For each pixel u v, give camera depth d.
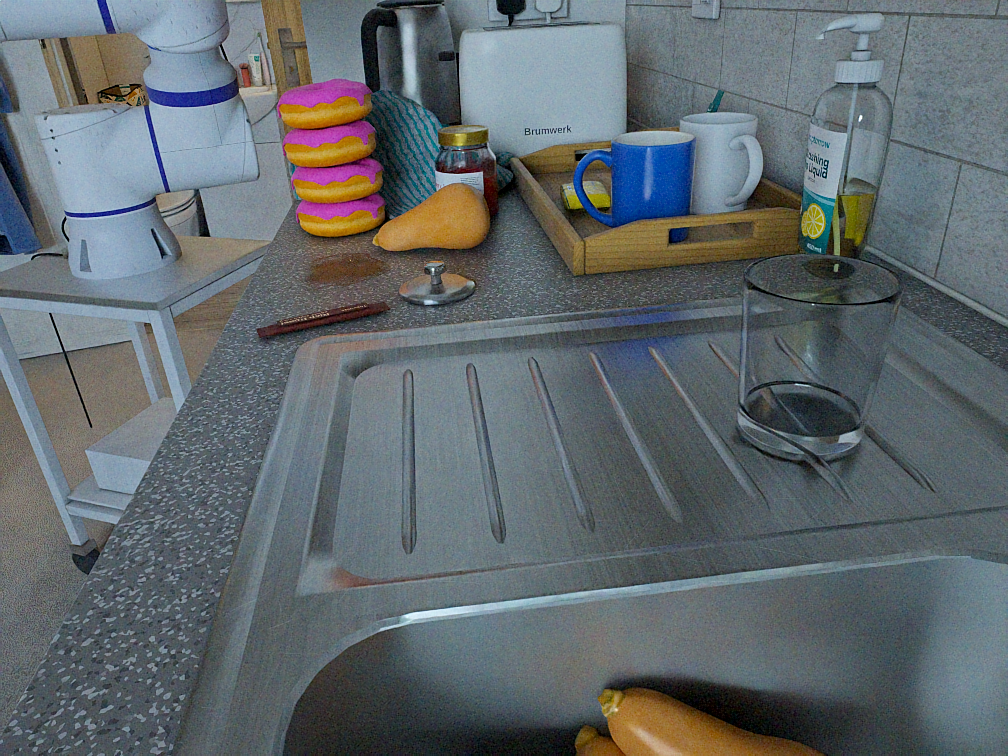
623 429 0.448
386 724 0.328
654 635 0.331
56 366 2.725
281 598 0.327
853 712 0.364
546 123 1.049
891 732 0.373
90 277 1.358
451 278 0.668
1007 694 0.343
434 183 0.939
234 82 1.338
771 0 0.843
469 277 0.691
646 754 0.316
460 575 0.334
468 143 0.819
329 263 0.749
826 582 0.330
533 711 0.342
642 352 0.540
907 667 0.356
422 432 0.458
